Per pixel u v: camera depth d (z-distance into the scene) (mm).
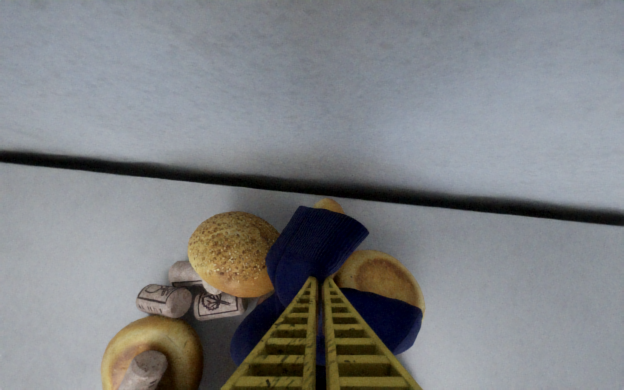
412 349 210
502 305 217
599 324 215
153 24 81
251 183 296
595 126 111
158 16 77
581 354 211
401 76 92
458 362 209
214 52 90
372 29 74
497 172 178
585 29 67
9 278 217
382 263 194
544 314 216
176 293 186
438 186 228
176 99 125
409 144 148
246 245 168
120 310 213
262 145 174
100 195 230
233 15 74
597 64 78
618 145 125
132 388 152
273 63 93
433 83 94
